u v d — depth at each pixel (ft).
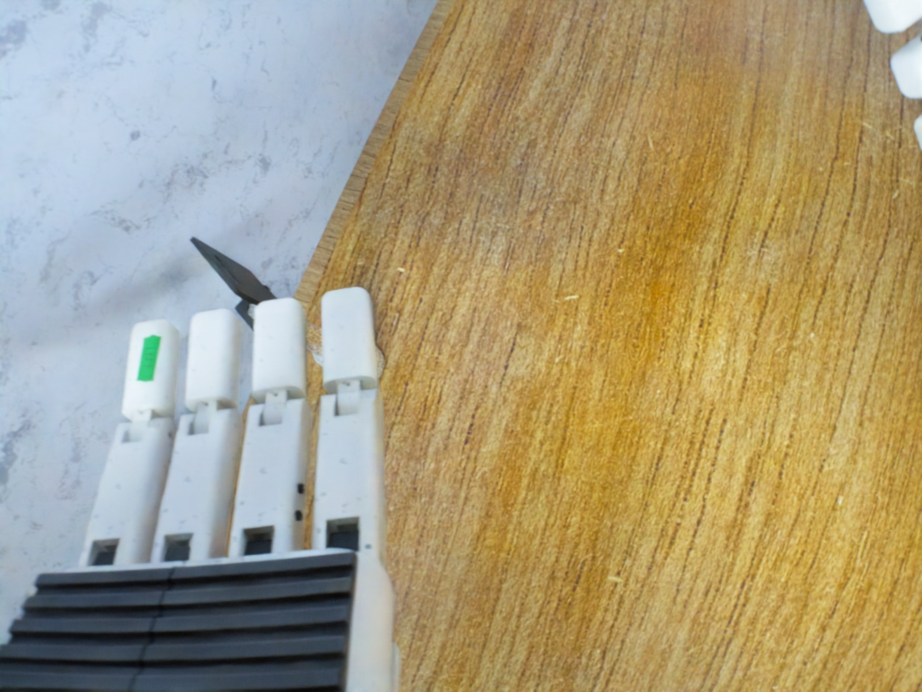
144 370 0.618
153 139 0.822
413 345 1.123
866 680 0.800
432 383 1.098
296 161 1.098
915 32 0.977
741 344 0.968
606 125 1.111
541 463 1.018
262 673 0.347
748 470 0.925
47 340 0.777
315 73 1.057
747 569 0.894
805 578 0.865
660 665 0.898
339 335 0.615
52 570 0.887
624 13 1.151
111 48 0.711
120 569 0.452
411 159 1.206
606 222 1.073
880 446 0.872
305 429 0.592
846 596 0.840
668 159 1.065
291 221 1.143
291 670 0.353
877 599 0.824
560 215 1.099
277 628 0.380
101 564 0.497
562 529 0.986
